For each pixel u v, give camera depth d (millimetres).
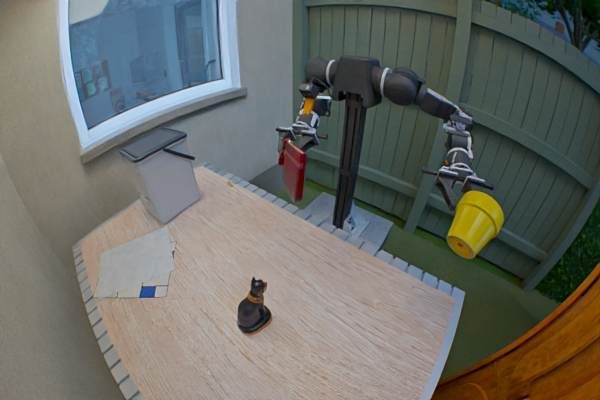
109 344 388
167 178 679
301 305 534
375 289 565
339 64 641
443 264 1492
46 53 321
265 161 1830
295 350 447
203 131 1243
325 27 1320
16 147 366
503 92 856
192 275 588
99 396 328
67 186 669
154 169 621
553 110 656
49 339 283
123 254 620
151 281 557
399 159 1576
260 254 655
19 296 236
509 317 1065
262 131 1656
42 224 580
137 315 470
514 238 1169
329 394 369
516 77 745
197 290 553
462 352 971
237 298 543
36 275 391
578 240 760
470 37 809
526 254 1167
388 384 374
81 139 708
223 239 696
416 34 1007
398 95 600
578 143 588
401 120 1412
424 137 1370
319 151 1976
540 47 501
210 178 967
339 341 462
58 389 183
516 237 1161
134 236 688
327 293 560
